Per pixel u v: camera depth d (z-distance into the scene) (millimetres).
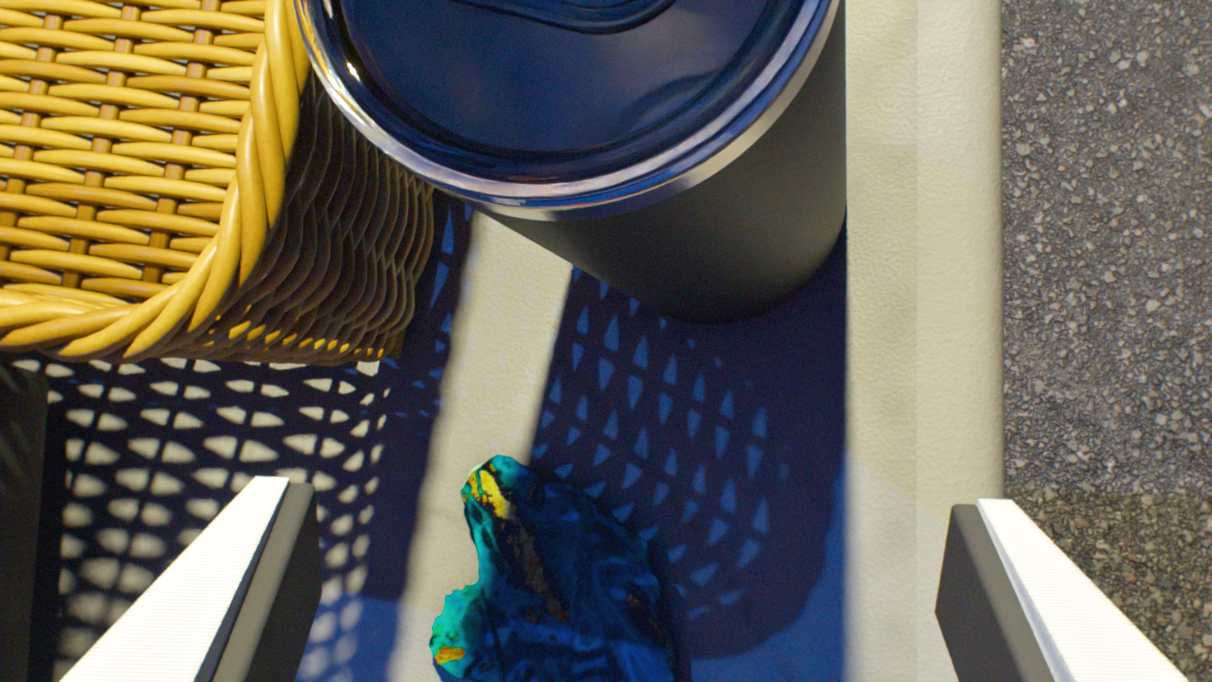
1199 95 1068
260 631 88
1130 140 1074
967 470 349
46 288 410
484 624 365
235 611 89
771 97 204
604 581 359
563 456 373
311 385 394
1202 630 1008
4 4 433
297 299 301
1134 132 1075
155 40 417
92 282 410
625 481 369
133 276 407
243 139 265
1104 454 1042
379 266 347
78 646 397
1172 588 1017
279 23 267
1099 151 1078
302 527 100
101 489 404
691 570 361
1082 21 1097
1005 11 1113
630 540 359
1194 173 1060
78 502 405
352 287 329
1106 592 1026
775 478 360
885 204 364
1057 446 1051
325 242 302
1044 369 1062
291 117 267
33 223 417
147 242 408
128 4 421
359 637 378
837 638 350
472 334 385
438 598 375
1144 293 1054
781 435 361
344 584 382
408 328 390
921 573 348
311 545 103
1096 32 1093
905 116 367
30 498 377
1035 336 1067
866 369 359
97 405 408
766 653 353
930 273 359
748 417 364
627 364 373
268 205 265
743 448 363
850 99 371
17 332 270
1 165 420
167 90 412
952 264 358
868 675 347
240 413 397
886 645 347
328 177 299
